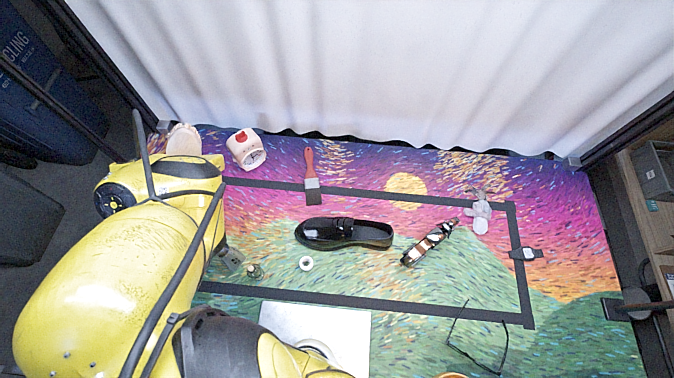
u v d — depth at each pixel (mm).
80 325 191
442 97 884
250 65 855
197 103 1044
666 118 812
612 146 939
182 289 255
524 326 863
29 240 1567
